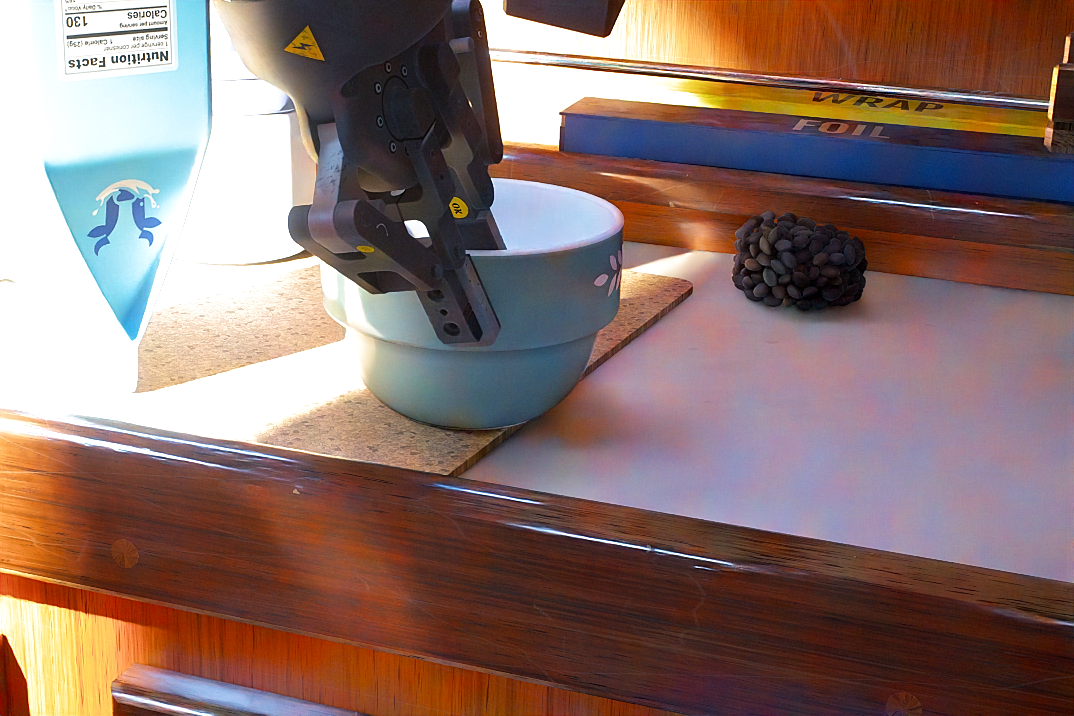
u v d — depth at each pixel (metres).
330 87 0.523
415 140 0.551
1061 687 0.471
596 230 0.695
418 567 0.530
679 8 1.198
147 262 0.682
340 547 0.537
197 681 0.594
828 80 0.901
